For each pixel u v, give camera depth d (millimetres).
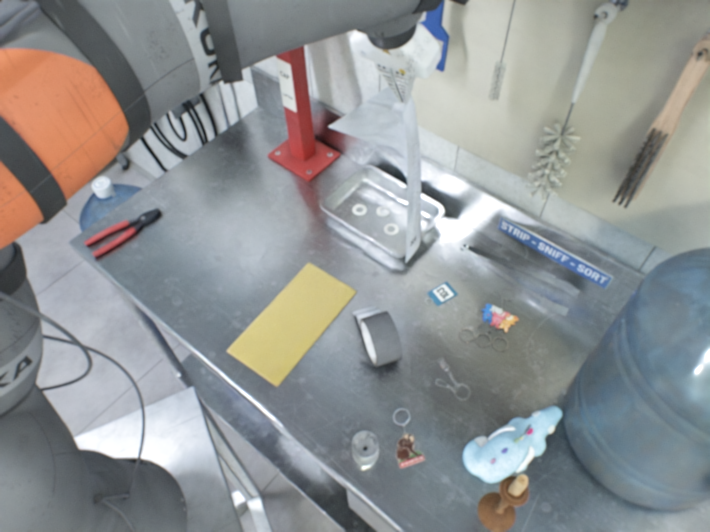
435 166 1171
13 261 462
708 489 898
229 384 1038
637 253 986
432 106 1065
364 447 951
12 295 456
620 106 814
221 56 397
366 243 1207
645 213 906
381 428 970
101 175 2546
